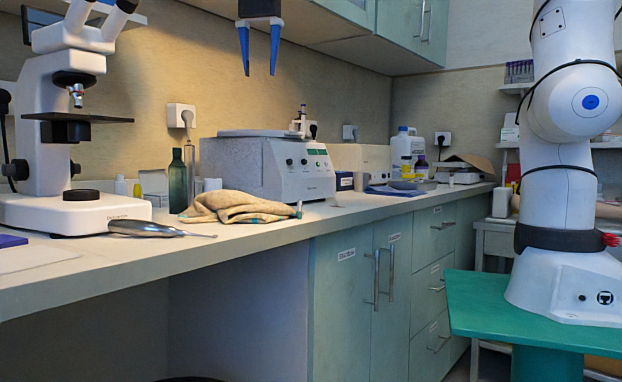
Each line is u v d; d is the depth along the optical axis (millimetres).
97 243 653
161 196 1058
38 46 755
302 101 1836
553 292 677
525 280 720
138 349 1236
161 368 1305
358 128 2249
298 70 1800
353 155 1651
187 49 1341
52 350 1046
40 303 472
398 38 1778
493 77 2198
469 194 1814
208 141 1228
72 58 719
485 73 2220
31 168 836
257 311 1079
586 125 607
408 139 2184
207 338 1205
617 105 596
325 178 1227
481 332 623
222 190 872
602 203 1601
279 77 1703
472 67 2256
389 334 1320
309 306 979
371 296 1208
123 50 1173
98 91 1125
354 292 1122
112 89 1155
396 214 1226
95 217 691
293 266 998
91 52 745
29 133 832
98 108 1128
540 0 696
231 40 1486
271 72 856
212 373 1200
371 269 1194
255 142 1116
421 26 1869
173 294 1290
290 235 825
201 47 1384
